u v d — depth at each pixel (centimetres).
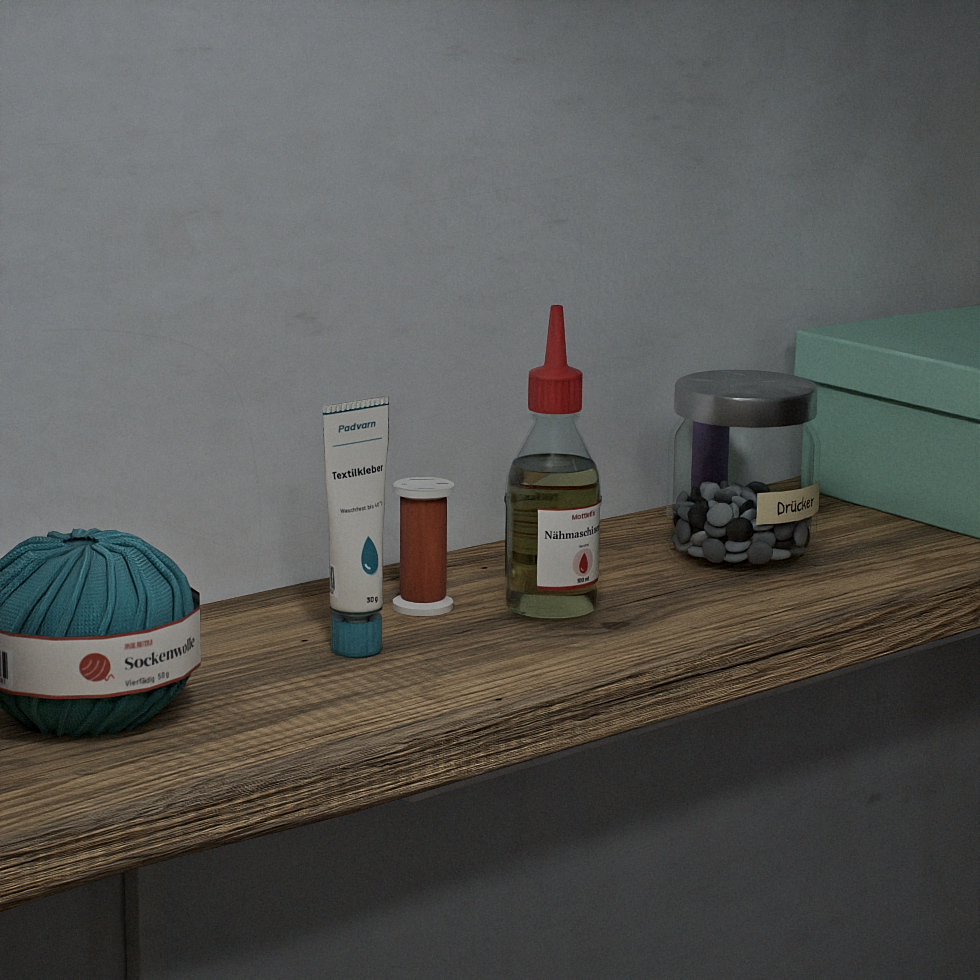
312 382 110.0
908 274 136.0
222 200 104.9
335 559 99.8
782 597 109.9
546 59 115.5
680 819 132.3
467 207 114.0
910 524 122.6
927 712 145.0
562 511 104.0
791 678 106.4
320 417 110.7
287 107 106.2
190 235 104.2
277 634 103.6
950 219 137.5
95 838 83.7
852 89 130.0
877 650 110.0
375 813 117.6
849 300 133.2
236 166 105.1
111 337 102.6
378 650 101.1
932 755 146.1
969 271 139.5
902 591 111.0
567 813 126.4
